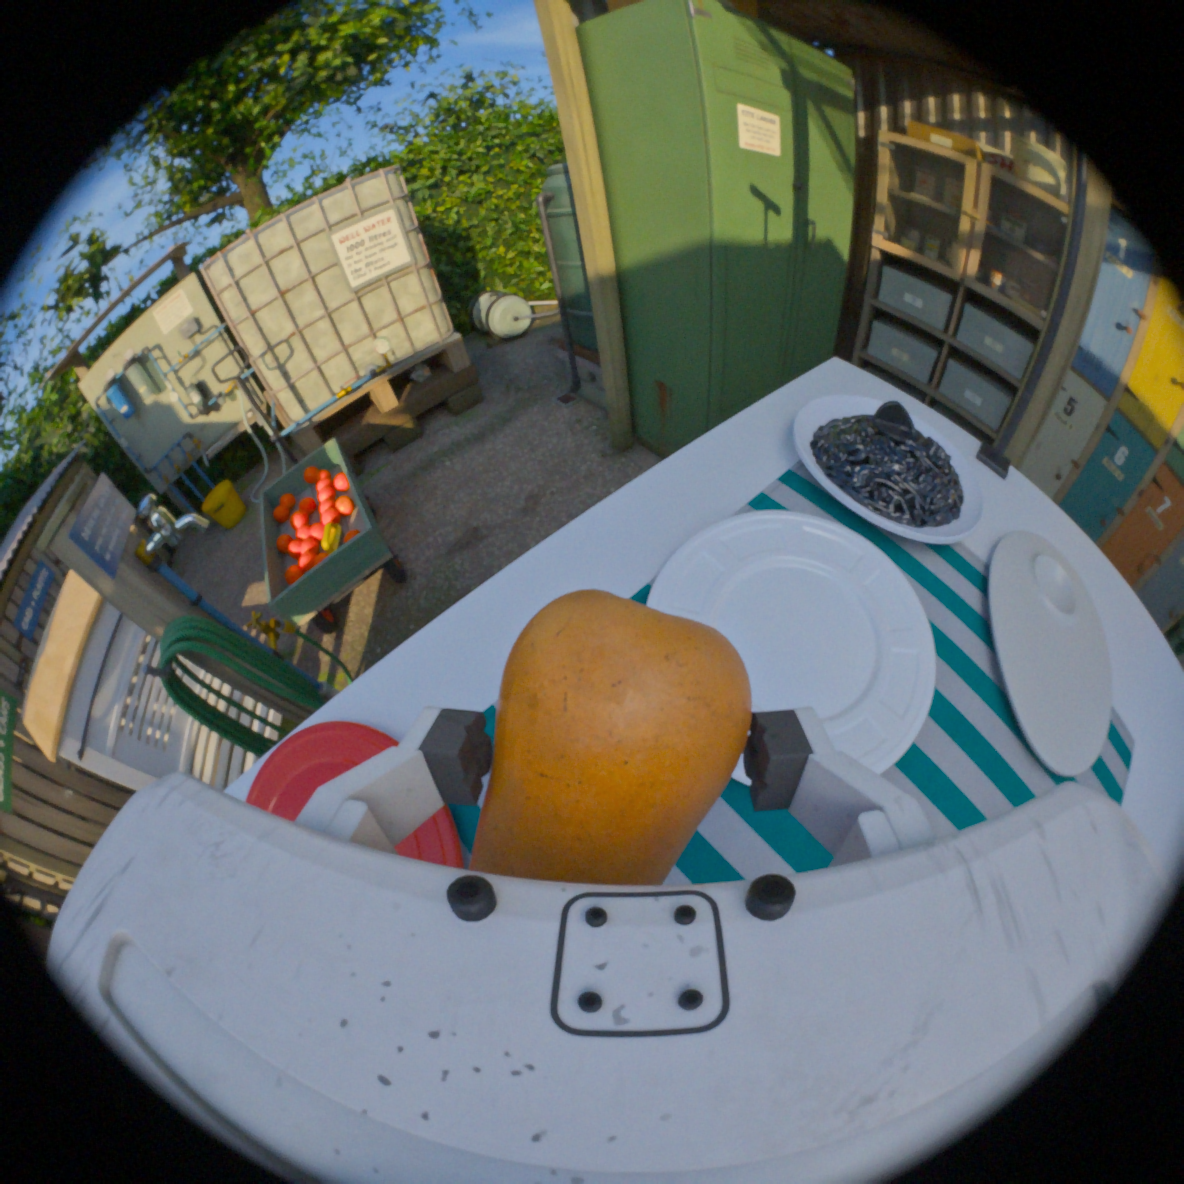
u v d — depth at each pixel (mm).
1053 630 256
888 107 543
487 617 393
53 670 402
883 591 327
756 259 901
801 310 1172
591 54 440
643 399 1531
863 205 1145
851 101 478
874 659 303
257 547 1876
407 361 1785
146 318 1108
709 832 264
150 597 462
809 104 488
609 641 73
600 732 68
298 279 1167
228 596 1709
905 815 50
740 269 902
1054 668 236
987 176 378
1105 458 619
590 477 1703
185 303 1269
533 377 2282
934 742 259
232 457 2362
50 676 394
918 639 293
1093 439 643
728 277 900
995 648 271
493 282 2781
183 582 541
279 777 307
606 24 316
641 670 70
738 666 80
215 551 1972
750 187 696
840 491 383
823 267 1067
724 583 359
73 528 270
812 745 73
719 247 813
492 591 409
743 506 423
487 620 391
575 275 1389
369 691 366
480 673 362
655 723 67
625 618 77
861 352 1479
